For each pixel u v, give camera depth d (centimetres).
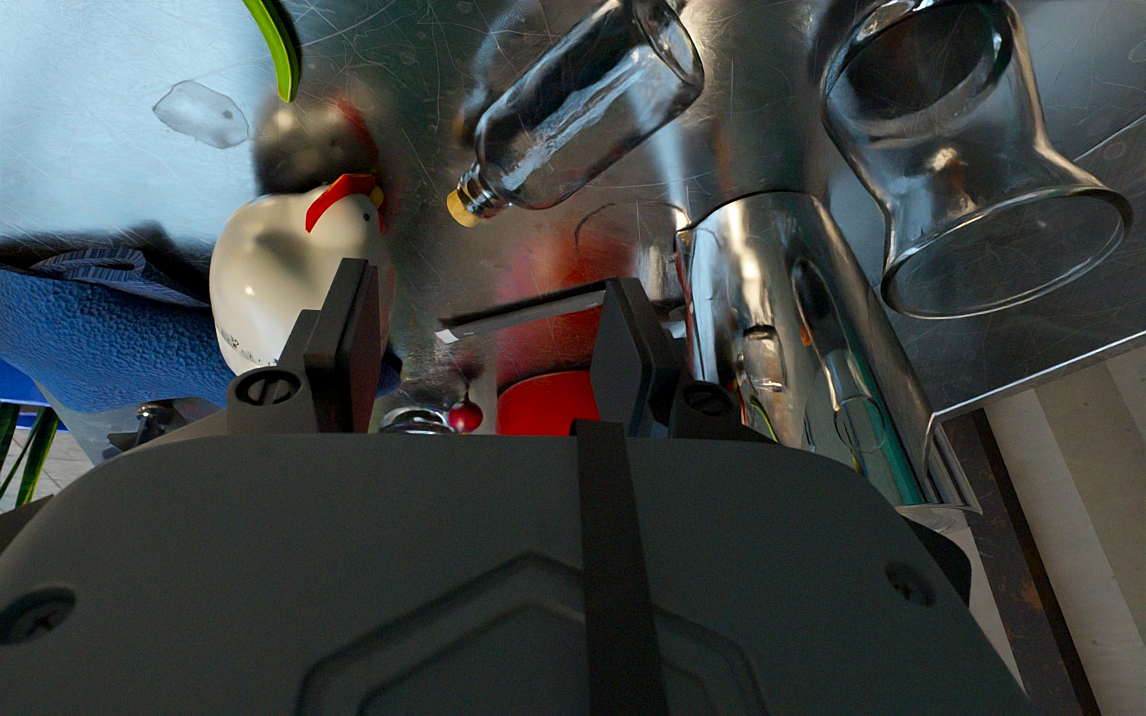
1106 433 30.7
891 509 7.6
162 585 5.3
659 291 33.0
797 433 20.3
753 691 5.3
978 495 32.8
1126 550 28.4
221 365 30.0
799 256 24.0
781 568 6.4
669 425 11.0
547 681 5.1
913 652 5.9
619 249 29.5
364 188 23.5
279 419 9.1
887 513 7.4
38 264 27.6
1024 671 29.5
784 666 5.5
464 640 5.3
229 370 30.1
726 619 5.7
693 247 27.8
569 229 28.0
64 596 5.3
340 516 6.1
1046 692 28.5
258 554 5.6
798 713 5.1
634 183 25.5
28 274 27.3
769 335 22.5
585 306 32.8
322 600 5.3
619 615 5.3
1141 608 27.3
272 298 21.3
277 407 9.4
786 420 20.6
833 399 20.5
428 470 6.8
